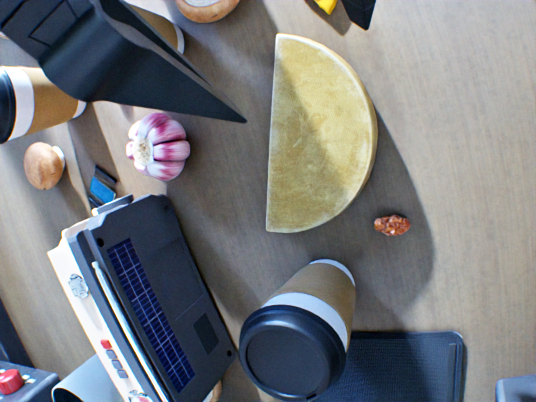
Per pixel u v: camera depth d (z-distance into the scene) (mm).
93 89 86
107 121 347
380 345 301
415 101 247
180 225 347
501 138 232
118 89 98
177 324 303
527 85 215
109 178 360
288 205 272
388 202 274
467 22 219
